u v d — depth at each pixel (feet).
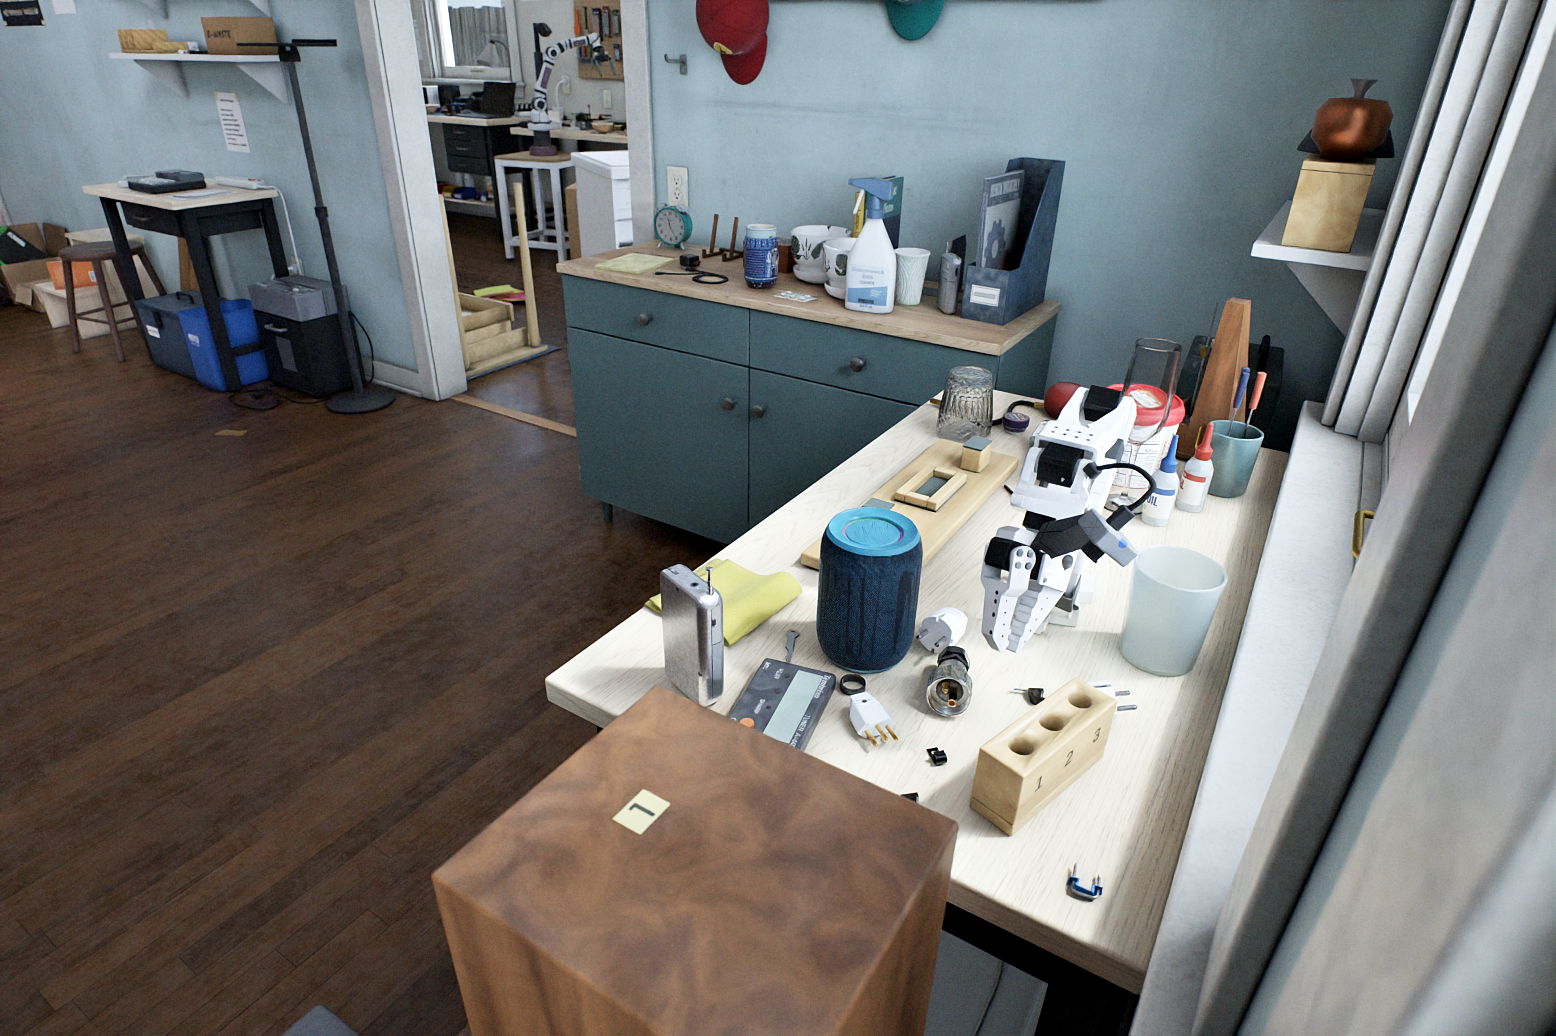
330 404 10.965
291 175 11.128
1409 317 3.610
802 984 1.201
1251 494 3.844
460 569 7.696
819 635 2.718
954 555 3.327
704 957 1.234
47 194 15.212
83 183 14.309
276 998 4.208
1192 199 5.858
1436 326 3.471
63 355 12.613
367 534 8.203
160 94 12.039
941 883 1.466
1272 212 5.640
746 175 7.608
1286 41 5.251
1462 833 0.490
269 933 4.518
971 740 2.437
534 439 10.234
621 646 2.784
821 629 2.696
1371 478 3.534
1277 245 4.152
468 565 7.758
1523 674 0.473
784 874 1.362
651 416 7.395
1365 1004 0.567
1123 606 3.043
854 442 6.396
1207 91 5.570
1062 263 6.478
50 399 11.076
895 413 6.116
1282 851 1.249
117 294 13.533
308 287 11.029
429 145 10.174
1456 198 3.376
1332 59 5.166
